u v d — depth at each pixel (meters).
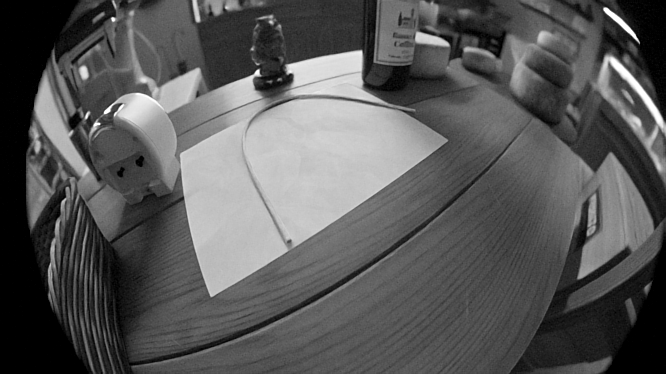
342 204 0.149
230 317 0.092
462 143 0.200
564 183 0.163
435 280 0.111
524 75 0.328
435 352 0.081
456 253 0.122
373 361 0.080
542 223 0.130
